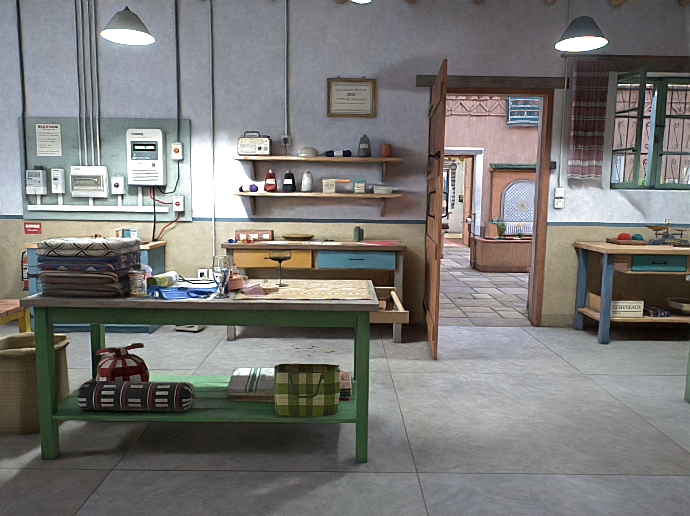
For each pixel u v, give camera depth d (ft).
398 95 15.185
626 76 14.990
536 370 11.982
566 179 15.486
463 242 43.607
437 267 12.266
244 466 7.592
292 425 8.957
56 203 15.434
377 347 13.623
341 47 15.020
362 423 7.660
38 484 7.055
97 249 7.406
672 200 15.574
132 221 15.575
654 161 15.897
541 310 15.960
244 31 14.962
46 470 7.412
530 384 11.079
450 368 12.043
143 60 15.038
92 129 15.151
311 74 15.105
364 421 7.656
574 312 15.952
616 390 10.802
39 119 15.153
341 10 14.905
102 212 15.470
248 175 15.427
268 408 8.001
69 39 14.961
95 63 14.985
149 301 7.325
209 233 15.620
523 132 38.978
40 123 15.166
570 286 15.855
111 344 13.566
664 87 15.649
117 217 15.489
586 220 15.630
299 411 7.745
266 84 15.135
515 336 14.882
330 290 8.260
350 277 15.790
